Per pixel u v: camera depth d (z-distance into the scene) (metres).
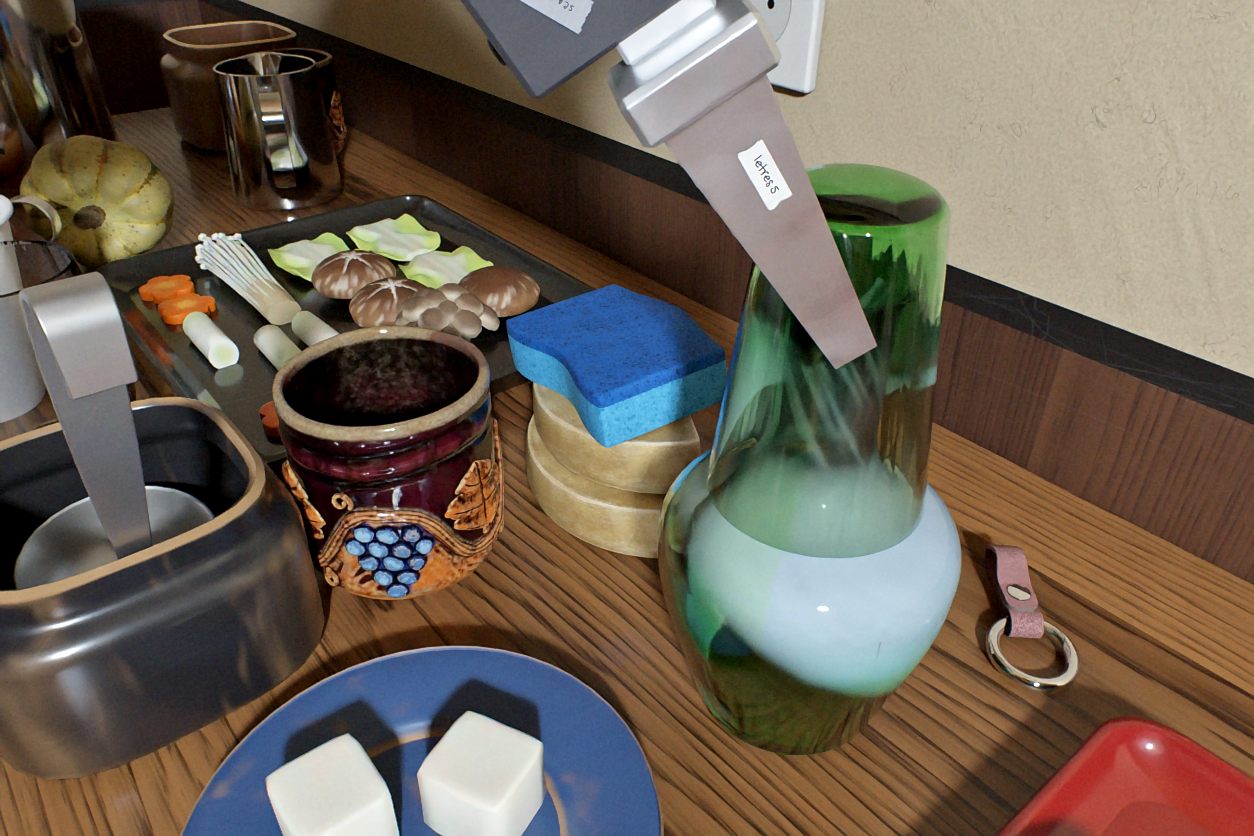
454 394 0.407
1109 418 0.438
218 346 0.540
